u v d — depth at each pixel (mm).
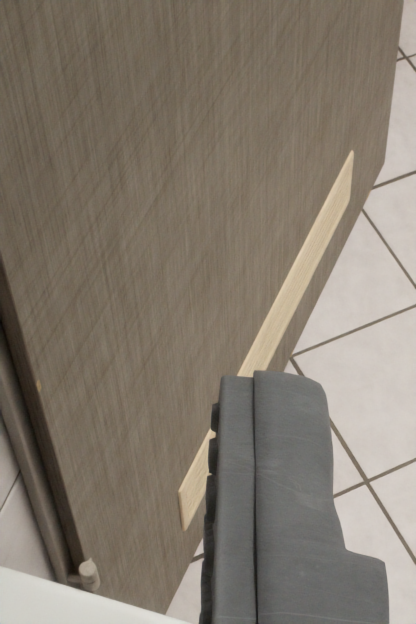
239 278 1243
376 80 1547
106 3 745
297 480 113
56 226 784
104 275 890
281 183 1275
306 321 1633
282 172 1264
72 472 965
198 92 949
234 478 112
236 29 984
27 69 679
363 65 1451
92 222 837
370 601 98
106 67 775
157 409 1125
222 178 1079
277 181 1257
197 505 1380
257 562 101
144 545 1238
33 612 522
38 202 747
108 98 794
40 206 752
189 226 1037
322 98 1319
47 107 717
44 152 732
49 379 857
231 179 1105
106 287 902
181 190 987
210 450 121
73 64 730
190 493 1334
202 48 925
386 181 1785
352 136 1523
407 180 1787
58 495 975
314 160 1378
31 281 775
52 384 865
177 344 1117
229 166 1087
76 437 947
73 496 986
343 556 102
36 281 783
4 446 886
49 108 720
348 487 1536
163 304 1040
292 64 1168
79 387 918
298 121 1257
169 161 939
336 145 1456
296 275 1474
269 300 1396
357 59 1412
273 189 1253
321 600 97
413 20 1951
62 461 936
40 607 523
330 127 1397
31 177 727
